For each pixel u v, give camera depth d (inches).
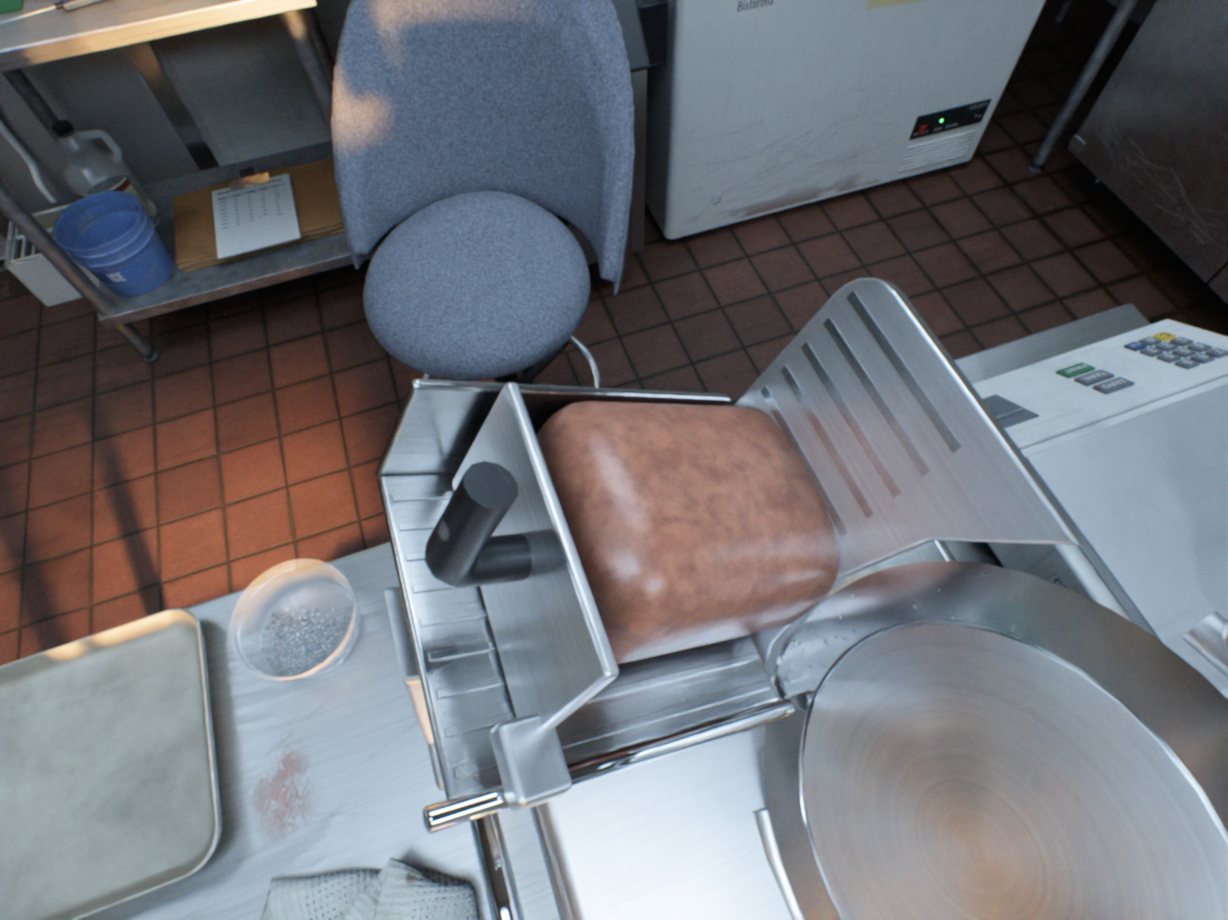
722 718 16.74
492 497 11.37
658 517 14.45
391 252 46.55
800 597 16.70
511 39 44.04
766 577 15.62
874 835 16.31
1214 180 71.48
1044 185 91.62
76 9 51.16
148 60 73.61
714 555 14.81
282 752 25.11
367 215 48.38
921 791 15.32
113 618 63.78
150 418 74.55
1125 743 12.12
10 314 81.98
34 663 26.01
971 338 79.09
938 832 14.99
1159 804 11.71
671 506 14.82
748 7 63.54
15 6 51.29
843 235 87.23
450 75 45.84
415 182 49.69
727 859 19.01
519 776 12.89
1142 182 78.88
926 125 83.57
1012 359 33.55
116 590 65.10
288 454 72.23
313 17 71.94
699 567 14.52
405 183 49.36
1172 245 77.82
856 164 85.18
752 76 69.80
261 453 72.32
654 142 78.18
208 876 23.19
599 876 18.83
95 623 63.55
